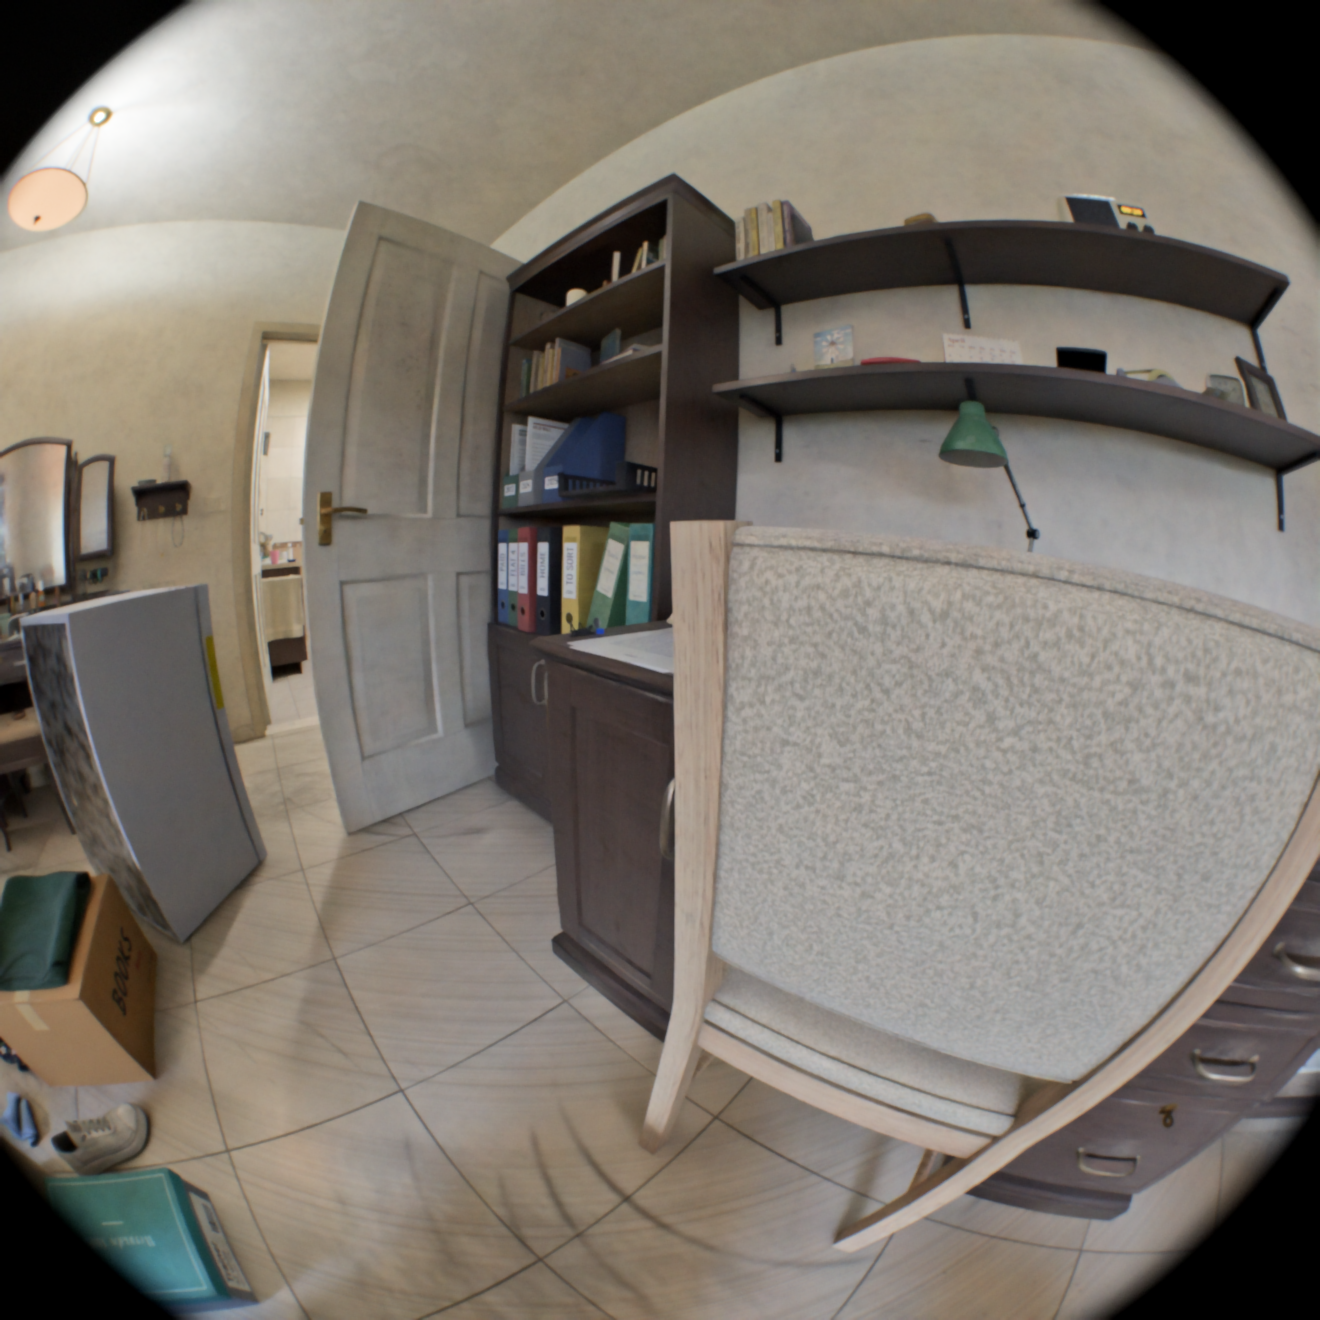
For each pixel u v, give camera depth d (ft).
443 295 3.690
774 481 3.607
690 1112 1.789
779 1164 1.386
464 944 3.013
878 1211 0.786
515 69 1.977
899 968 0.733
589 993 2.700
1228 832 0.250
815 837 0.797
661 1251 0.904
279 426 10.726
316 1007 2.062
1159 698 0.344
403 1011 2.272
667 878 2.093
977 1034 0.611
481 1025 2.306
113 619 1.729
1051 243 1.195
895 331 2.576
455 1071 1.914
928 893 0.662
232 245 3.182
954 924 0.632
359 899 3.247
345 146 2.527
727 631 0.817
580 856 2.630
